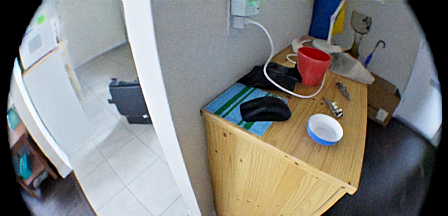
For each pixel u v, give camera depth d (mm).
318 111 438
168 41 288
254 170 458
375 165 1169
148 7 230
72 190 997
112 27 3016
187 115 420
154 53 286
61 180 1037
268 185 458
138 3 238
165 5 247
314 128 381
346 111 439
